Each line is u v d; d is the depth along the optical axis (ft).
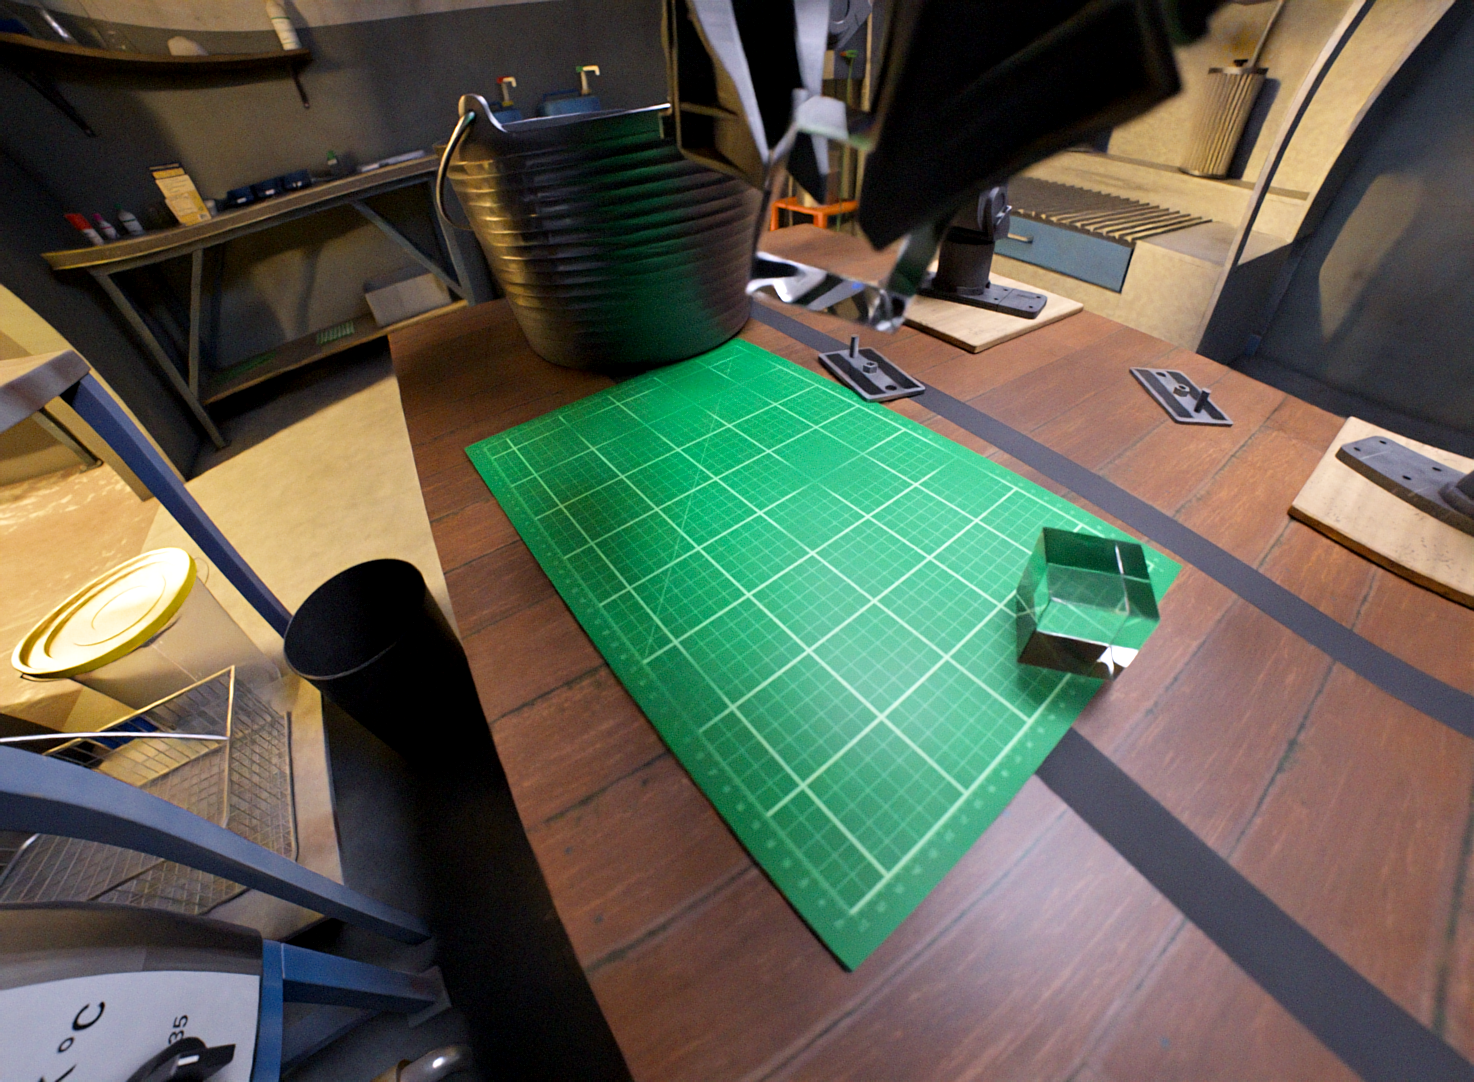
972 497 1.171
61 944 0.988
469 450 1.433
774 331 1.914
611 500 1.232
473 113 1.119
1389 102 4.681
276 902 2.003
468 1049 1.453
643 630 0.954
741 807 0.718
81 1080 0.799
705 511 1.185
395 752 3.317
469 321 2.249
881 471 1.256
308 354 7.095
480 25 6.997
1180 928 0.550
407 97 7.047
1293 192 5.567
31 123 5.174
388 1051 2.075
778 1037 0.519
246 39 5.627
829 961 0.577
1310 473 1.186
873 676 0.860
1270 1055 0.456
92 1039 0.820
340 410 7.143
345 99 6.590
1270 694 0.767
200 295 5.643
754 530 1.131
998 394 1.516
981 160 0.398
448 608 4.260
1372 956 0.506
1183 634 0.875
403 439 6.347
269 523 5.273
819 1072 0.490
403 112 7.138
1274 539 1.026
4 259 4.449
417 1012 2.172
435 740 3.067
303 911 1.984
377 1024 2.155
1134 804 0.675
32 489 6.346
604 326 1.567
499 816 3.008
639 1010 0.545
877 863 0.651
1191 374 1.589
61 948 0.986
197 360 5.969
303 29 5.865
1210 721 0.749
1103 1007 0.504
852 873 0.644
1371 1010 0.477
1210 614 0.901
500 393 1.695
